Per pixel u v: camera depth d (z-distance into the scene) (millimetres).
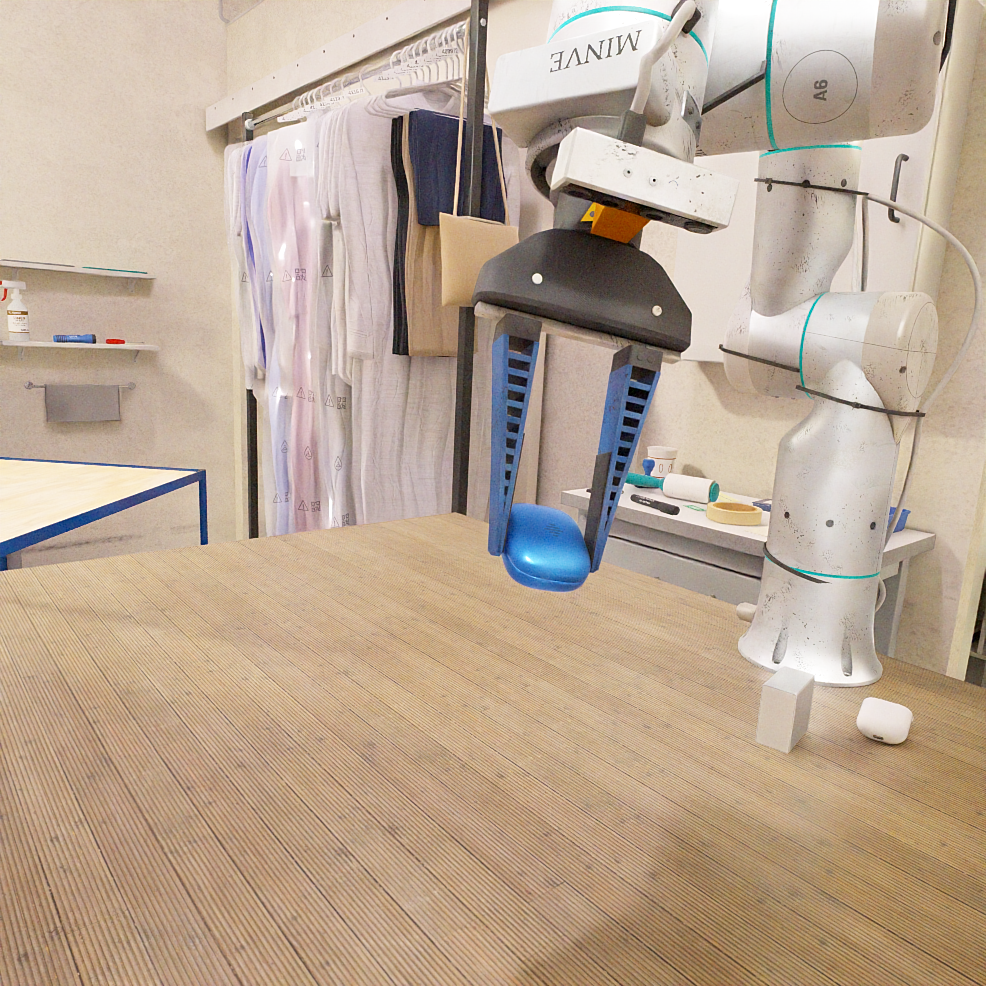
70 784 584
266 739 663
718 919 478
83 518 1511
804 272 813
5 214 3118
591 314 420
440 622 959
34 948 430
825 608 828
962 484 1375
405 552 1265
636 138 373
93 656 811
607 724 719
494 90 417
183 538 3845
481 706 742
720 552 1386
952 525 1394
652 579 1183
